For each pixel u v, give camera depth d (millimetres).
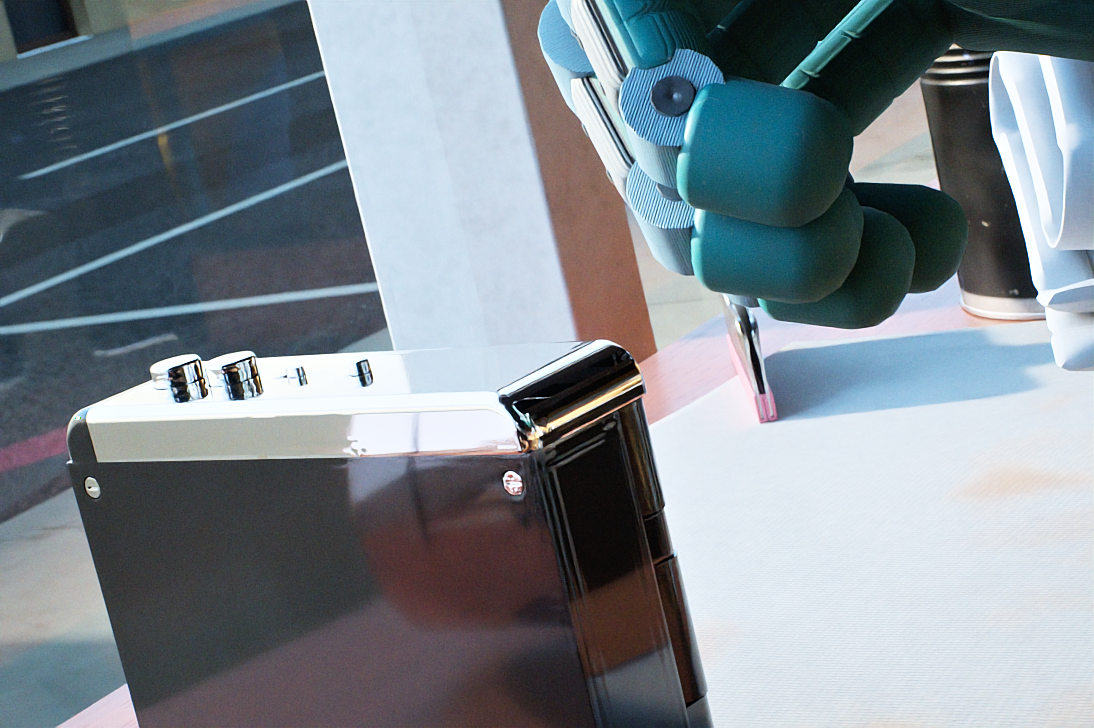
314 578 462
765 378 730
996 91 645
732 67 389
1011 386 712
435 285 900
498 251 884
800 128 340
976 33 407
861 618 554
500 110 867
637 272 915
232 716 488
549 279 877
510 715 443
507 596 434
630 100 346
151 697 501
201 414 467
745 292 360
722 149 341
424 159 887
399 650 455
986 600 548
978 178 783
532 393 426
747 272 356
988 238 788
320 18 890
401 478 441
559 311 879
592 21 352
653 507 445
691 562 620
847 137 344
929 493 632
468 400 427
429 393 434
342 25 887
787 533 625
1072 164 569
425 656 451
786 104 342
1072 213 569
